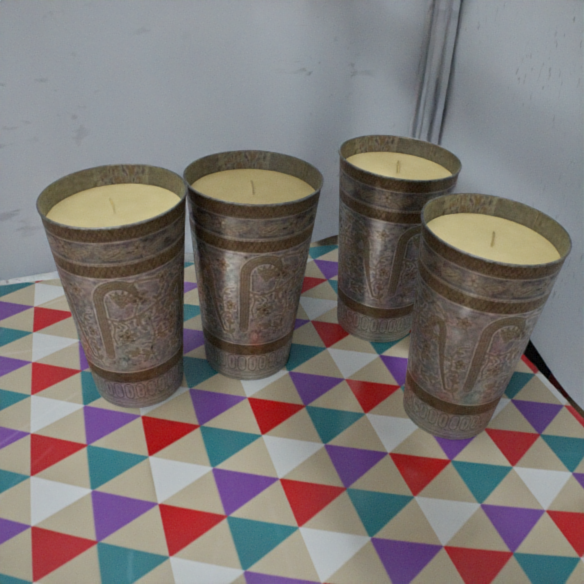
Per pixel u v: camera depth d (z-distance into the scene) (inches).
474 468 13.48
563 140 15.42
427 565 11.31
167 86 17.68
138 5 16.19
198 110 18.24
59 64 16.16
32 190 17.75
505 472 13.40
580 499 12.73
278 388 15.47
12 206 17.75
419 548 11.64
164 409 14.58
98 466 12.94
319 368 16.22
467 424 13.86
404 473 13.30
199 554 11.29
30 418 13.96
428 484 13.05
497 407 15.24
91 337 13.18
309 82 18.47
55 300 18.12
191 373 15.75
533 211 13.17
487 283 11.34
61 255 11.93
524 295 11.46
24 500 11.96
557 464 13.62
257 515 12.17
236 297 13.93
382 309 16.52
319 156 20.21
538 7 15.01
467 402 13.36
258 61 17.65
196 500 12.38
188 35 16.94
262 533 11.80
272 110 18.58
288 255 13.54
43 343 16.36
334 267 20.67
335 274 20.29
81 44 16.17
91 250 11.52
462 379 12.95
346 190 15.24
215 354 15.46
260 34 17.21
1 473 12.49
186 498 12.41
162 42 16.93
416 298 13.25
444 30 18.04
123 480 12.67
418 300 13.09
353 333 17.43
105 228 11.19
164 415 14.41
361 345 17.16
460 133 19.15
